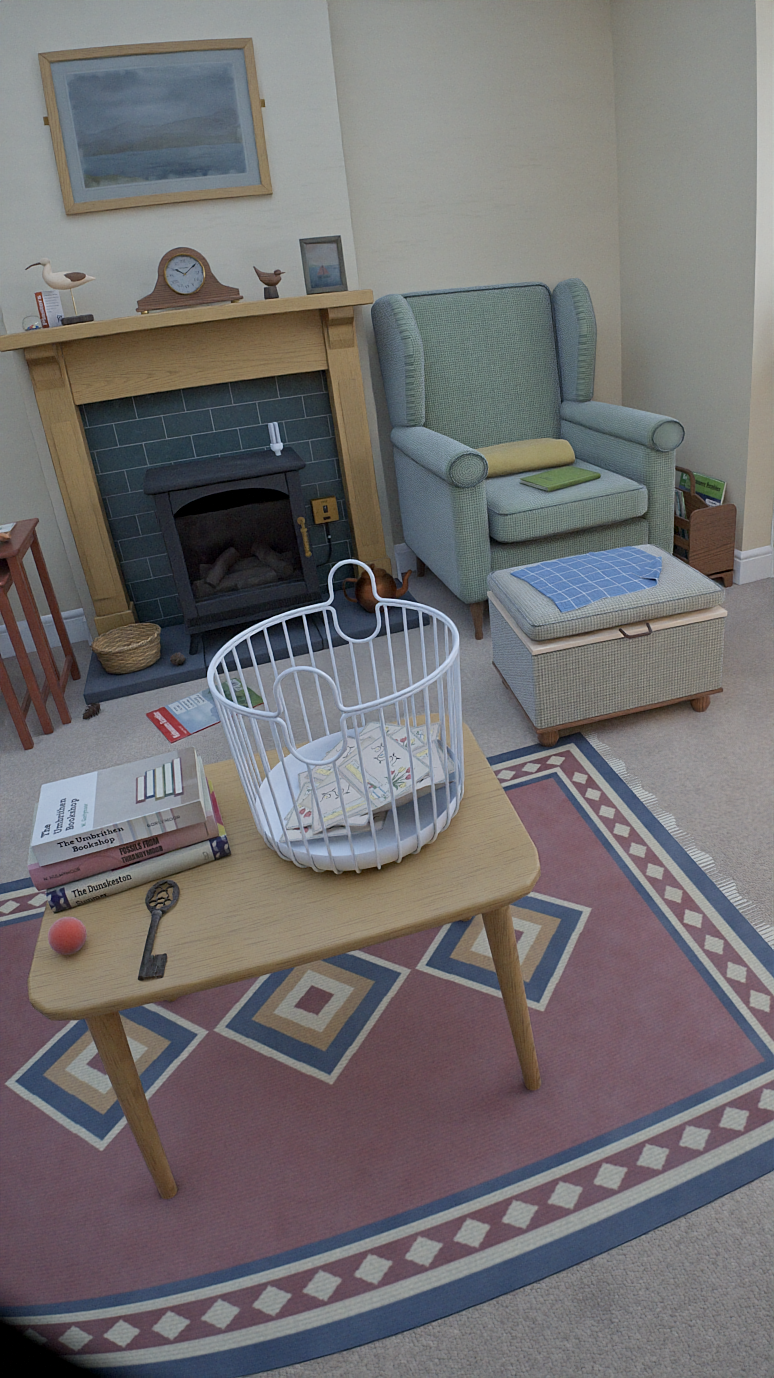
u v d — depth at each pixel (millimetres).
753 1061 1044
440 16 2358
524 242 2744
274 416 2487
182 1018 1185
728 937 1261
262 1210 896
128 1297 783
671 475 2386
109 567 2379
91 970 772
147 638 2401
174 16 1987
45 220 2062
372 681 2207
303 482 2600
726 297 2388
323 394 2521
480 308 2646
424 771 955
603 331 2986
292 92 2181
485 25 2418
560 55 2542
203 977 762
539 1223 866
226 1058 1114
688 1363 697
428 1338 750
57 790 914
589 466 2543
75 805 885
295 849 929
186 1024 1174
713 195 2322
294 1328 759
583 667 1740
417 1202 901
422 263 2638
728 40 2073
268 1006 1202
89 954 793
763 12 1951
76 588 2467
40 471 2414
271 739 1961
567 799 1639
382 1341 748
